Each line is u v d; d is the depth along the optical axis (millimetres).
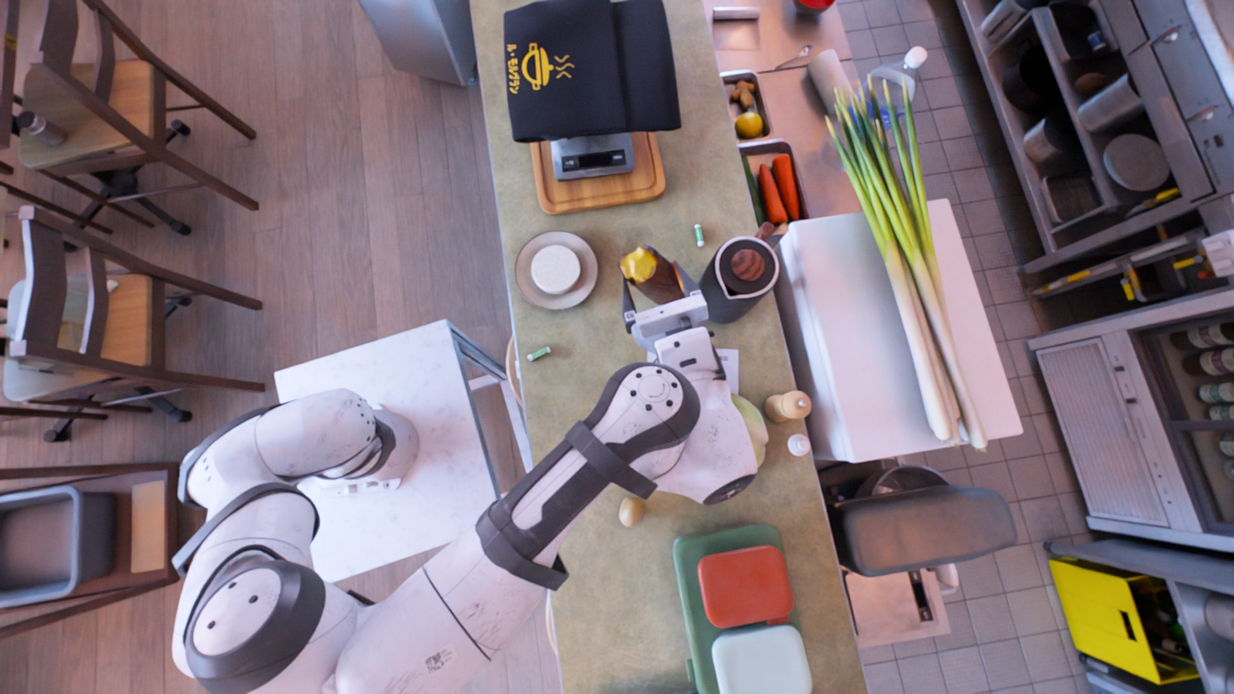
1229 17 1263
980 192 2039
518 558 418
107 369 1315
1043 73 1937
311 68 2160
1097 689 1639
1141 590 1623
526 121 821
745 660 663
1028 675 1696
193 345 1925
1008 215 2020
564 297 906
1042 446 1843
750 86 1203
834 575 824
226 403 1882
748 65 1239
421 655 404
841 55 1244
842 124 842
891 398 824
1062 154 1790
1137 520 1592
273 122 2110
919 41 2178
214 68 2162
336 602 449
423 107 2122
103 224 2023
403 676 398
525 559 420
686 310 602
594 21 863
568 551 832
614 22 868
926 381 773
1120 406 1588
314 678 416
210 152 2085
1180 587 1358
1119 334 1556
